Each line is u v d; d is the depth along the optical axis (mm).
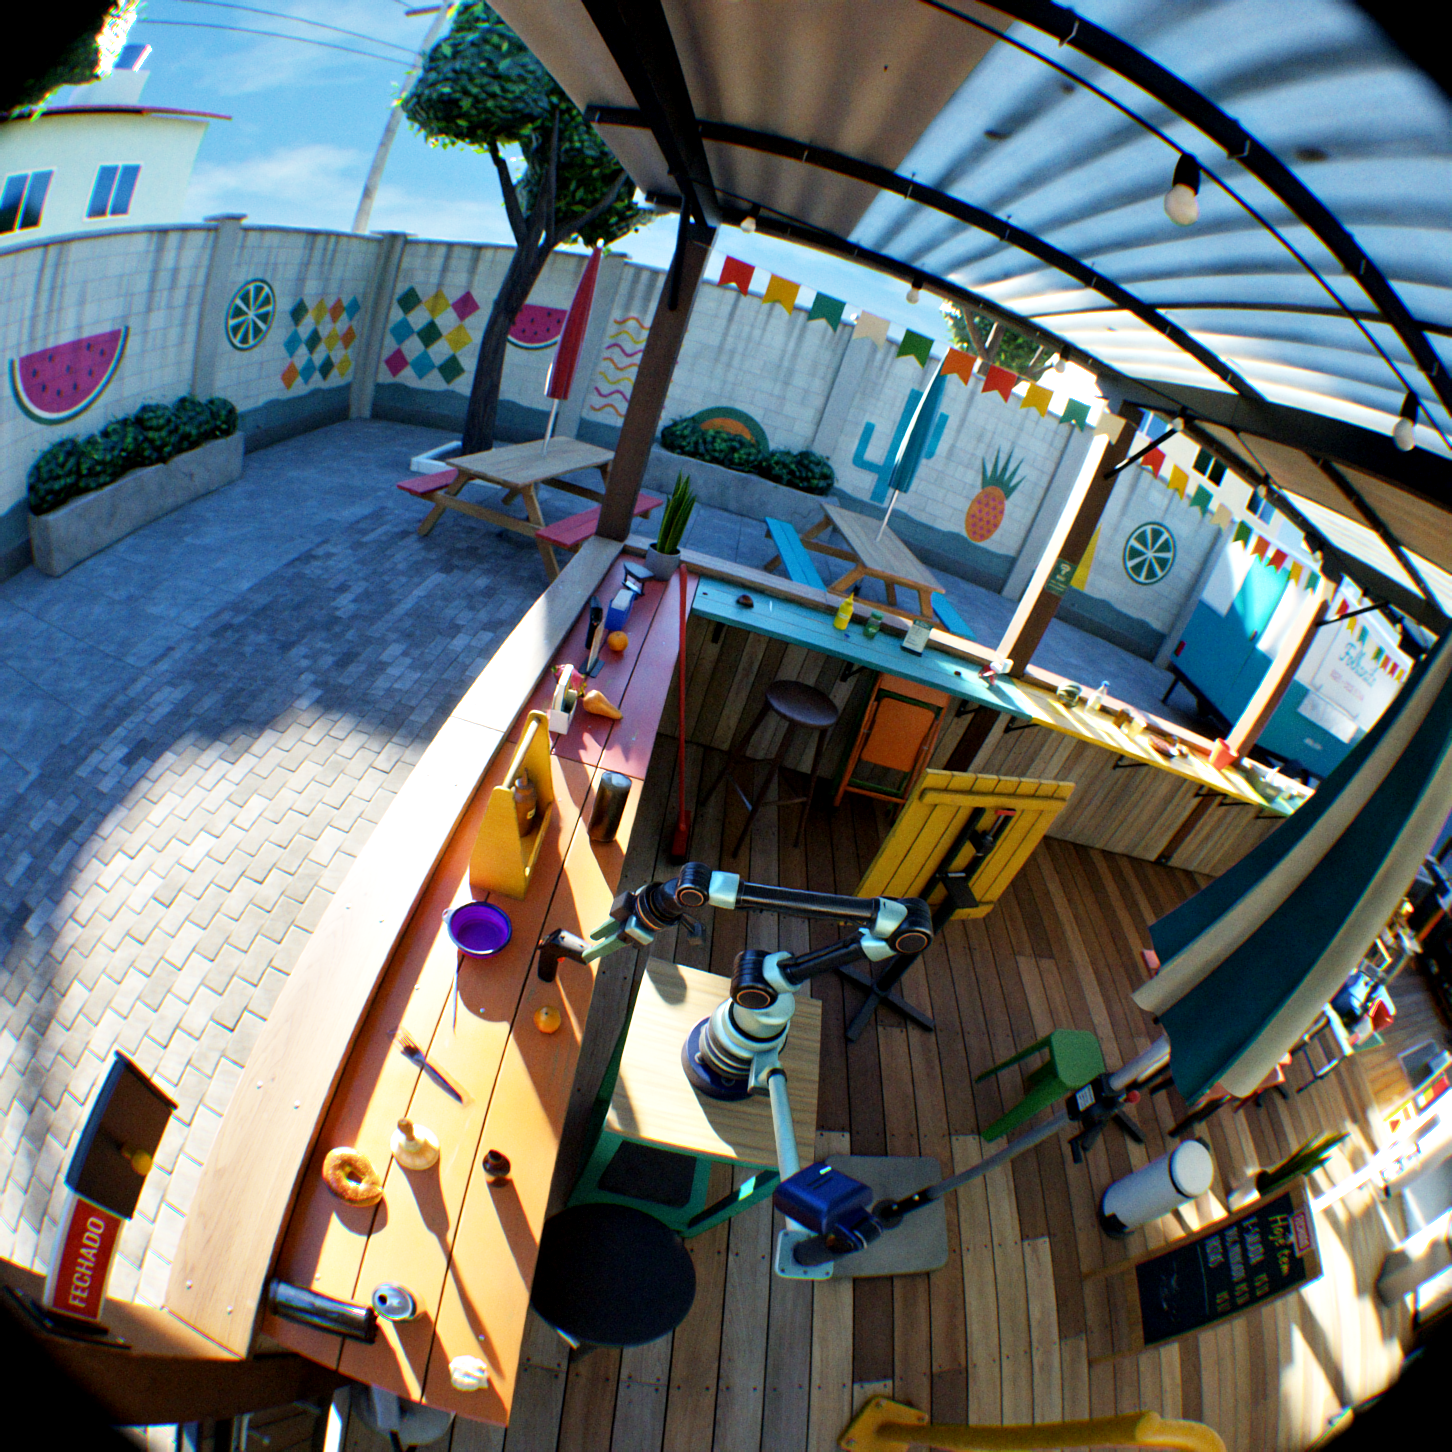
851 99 961
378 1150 719
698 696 3362
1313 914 619
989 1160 1237
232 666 2772
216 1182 496
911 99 890
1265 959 679
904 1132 1905
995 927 2957
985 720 3327
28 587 2419
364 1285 510
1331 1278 918
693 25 750
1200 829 3718
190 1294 305
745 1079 1003
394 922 1044
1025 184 1093
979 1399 940
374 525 4657
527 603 4278
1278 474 2453
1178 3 193
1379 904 540
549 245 4782
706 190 1786
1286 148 346
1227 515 2532
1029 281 1993
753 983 890
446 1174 734
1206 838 3765
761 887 827
